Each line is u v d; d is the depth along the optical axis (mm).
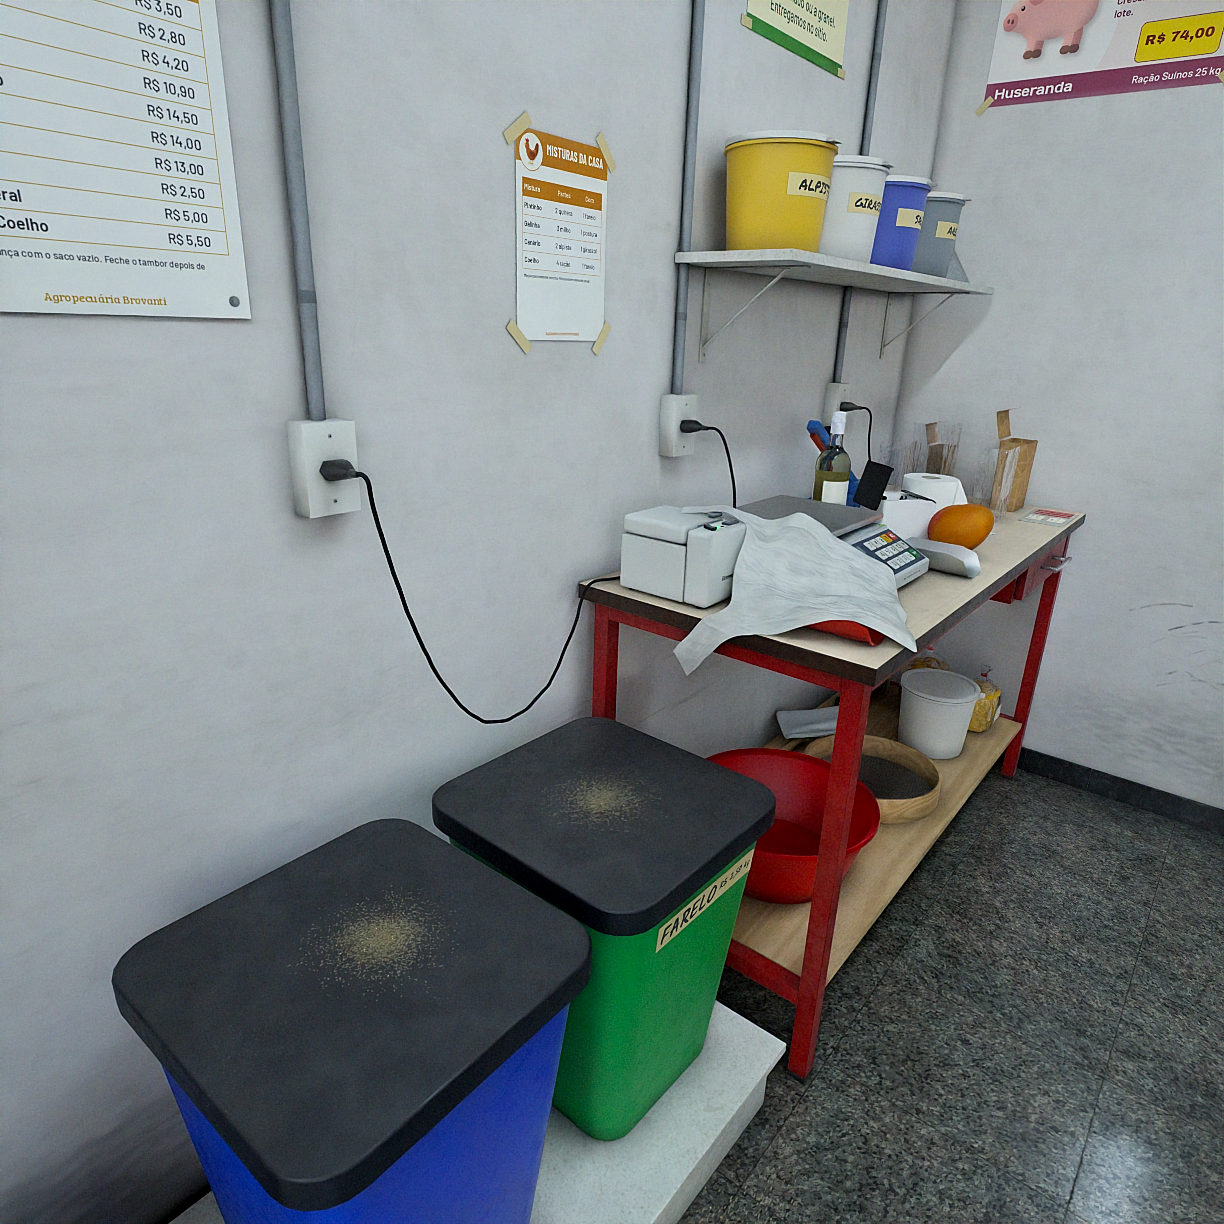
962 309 2378
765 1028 1594
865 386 2341
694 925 1146
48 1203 1014
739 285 1715
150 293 854
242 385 956
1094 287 2160
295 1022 798
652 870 1044
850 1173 1324
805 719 2305
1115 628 2326
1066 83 2091
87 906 962
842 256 1638
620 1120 1195
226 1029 789
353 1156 679
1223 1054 1570
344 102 970
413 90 1035
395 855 1052
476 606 1341
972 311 2363
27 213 759
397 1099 730
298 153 921
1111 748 2410
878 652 1221
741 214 1469
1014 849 2180
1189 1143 1393
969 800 2404
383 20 982
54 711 883
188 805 1031
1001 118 2201
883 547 1545
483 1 1082
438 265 1126
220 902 966
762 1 1542
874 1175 1323
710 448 1780
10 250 756
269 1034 784
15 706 853
